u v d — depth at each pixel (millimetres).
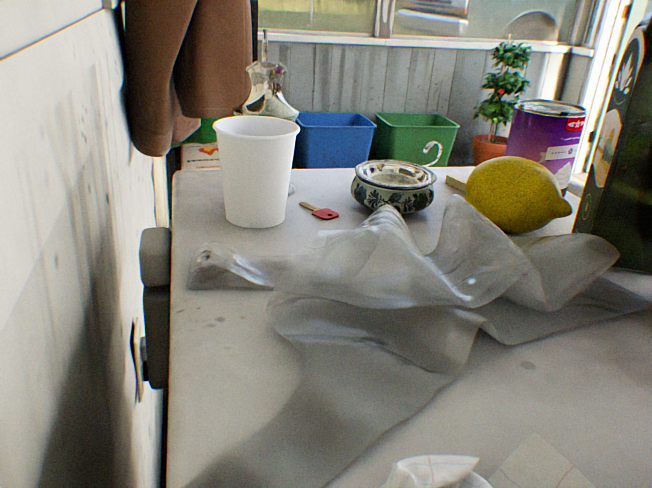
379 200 555
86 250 470
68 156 408
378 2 3268
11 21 324
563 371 351
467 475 234
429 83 3502
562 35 3652
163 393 1536
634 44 447
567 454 287
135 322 876
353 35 3330
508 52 3200
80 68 500
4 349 270
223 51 856
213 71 857
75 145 436
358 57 3328
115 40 780
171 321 384
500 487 256
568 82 3674
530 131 581
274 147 486
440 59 3453
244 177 496
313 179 663
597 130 3616
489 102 3465
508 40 3240
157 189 2421
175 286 420
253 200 507
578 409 319
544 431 301
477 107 3451
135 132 890
